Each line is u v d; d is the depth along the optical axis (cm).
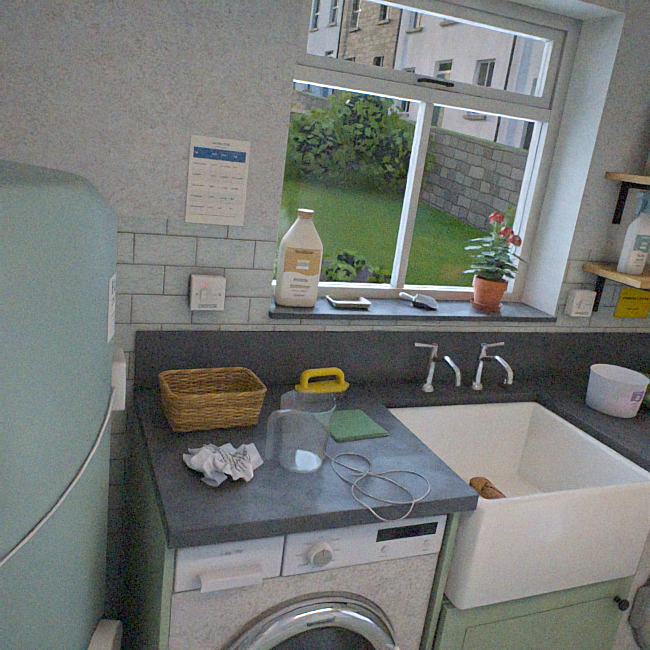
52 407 102.3
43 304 95.9
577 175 201.2
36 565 108.0
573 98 203.0
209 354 167.8
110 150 144.6
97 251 104.4
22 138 137.4
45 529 107.4
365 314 181.0
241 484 126.2
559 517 144.7
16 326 93.6
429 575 142.9
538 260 217.3
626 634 180.7
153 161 148.8
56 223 95.3
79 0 133.4
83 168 143.7
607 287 215.4
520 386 203.4
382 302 197.4
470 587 140.7
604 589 163.1
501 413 192.4
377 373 189.7
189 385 155.4
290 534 124.7
